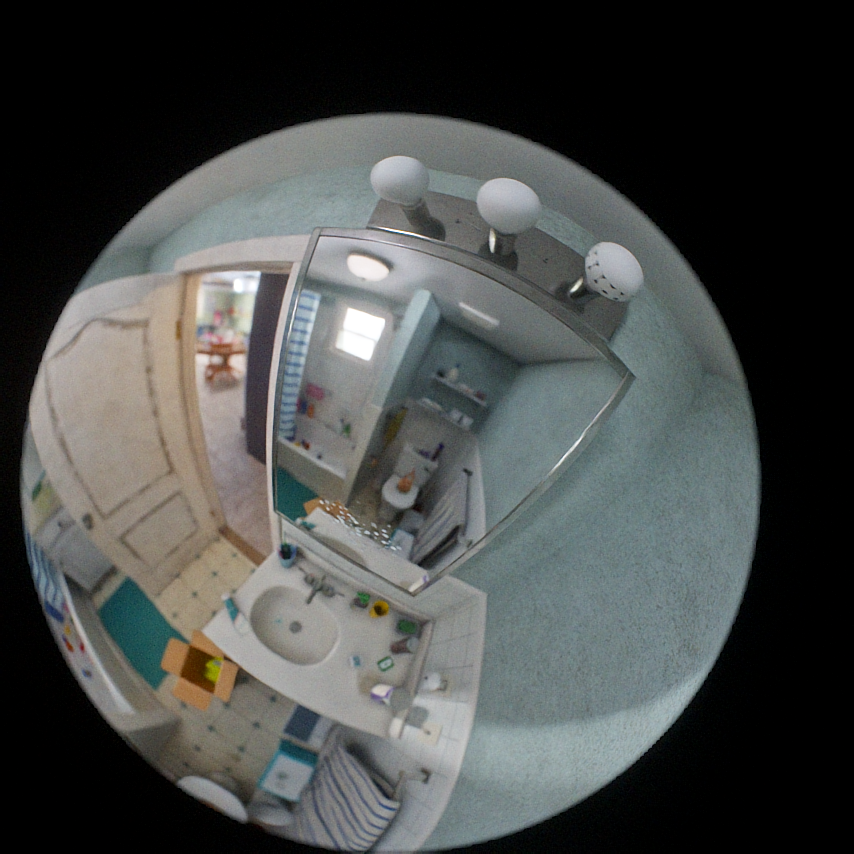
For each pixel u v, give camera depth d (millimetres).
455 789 131
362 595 703
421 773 210
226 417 2512
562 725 131
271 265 296
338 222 209
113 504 458
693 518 111
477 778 135
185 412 754
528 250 151
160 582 849
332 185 147
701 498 100
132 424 468
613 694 101
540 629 331
